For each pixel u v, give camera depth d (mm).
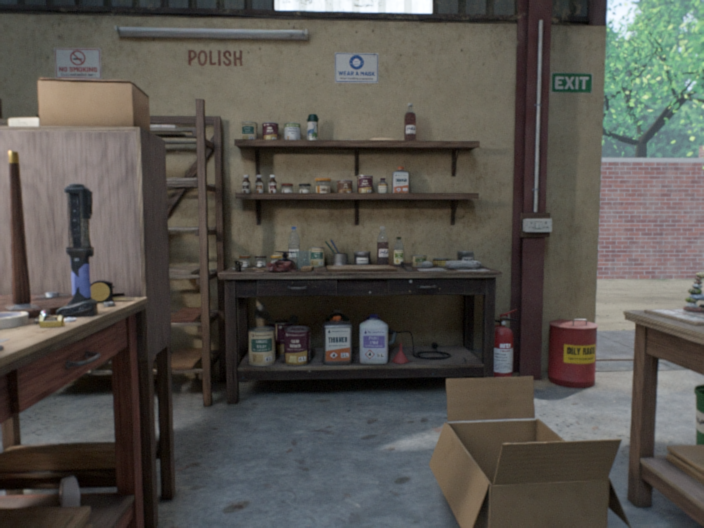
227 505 1985
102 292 1604
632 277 10173
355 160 3547
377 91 3524
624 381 3547
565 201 3661
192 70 3445
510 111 3586
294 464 2324
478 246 3653
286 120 3506
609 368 3850
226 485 2138
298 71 3484
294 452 2447
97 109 1714
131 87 1720
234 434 2659
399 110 3543
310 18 3492
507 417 2066
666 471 1836
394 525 1851
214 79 3457
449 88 3549
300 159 3533
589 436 2627
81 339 1297
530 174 3419
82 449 1817
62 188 1695
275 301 3606
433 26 3508
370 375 3153
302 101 3502
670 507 1966
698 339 1595
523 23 3528
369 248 3611
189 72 3445
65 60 3393
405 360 3208
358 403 3118
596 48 3582
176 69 3438
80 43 3391
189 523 1866
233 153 3505
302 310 3622
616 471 2254
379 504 1991
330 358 3165
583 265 3708
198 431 2698
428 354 3420
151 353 1788
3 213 1691
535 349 3522
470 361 3243
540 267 3476
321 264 3431
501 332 3412
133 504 1690
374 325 3167
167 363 1981
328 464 2324
